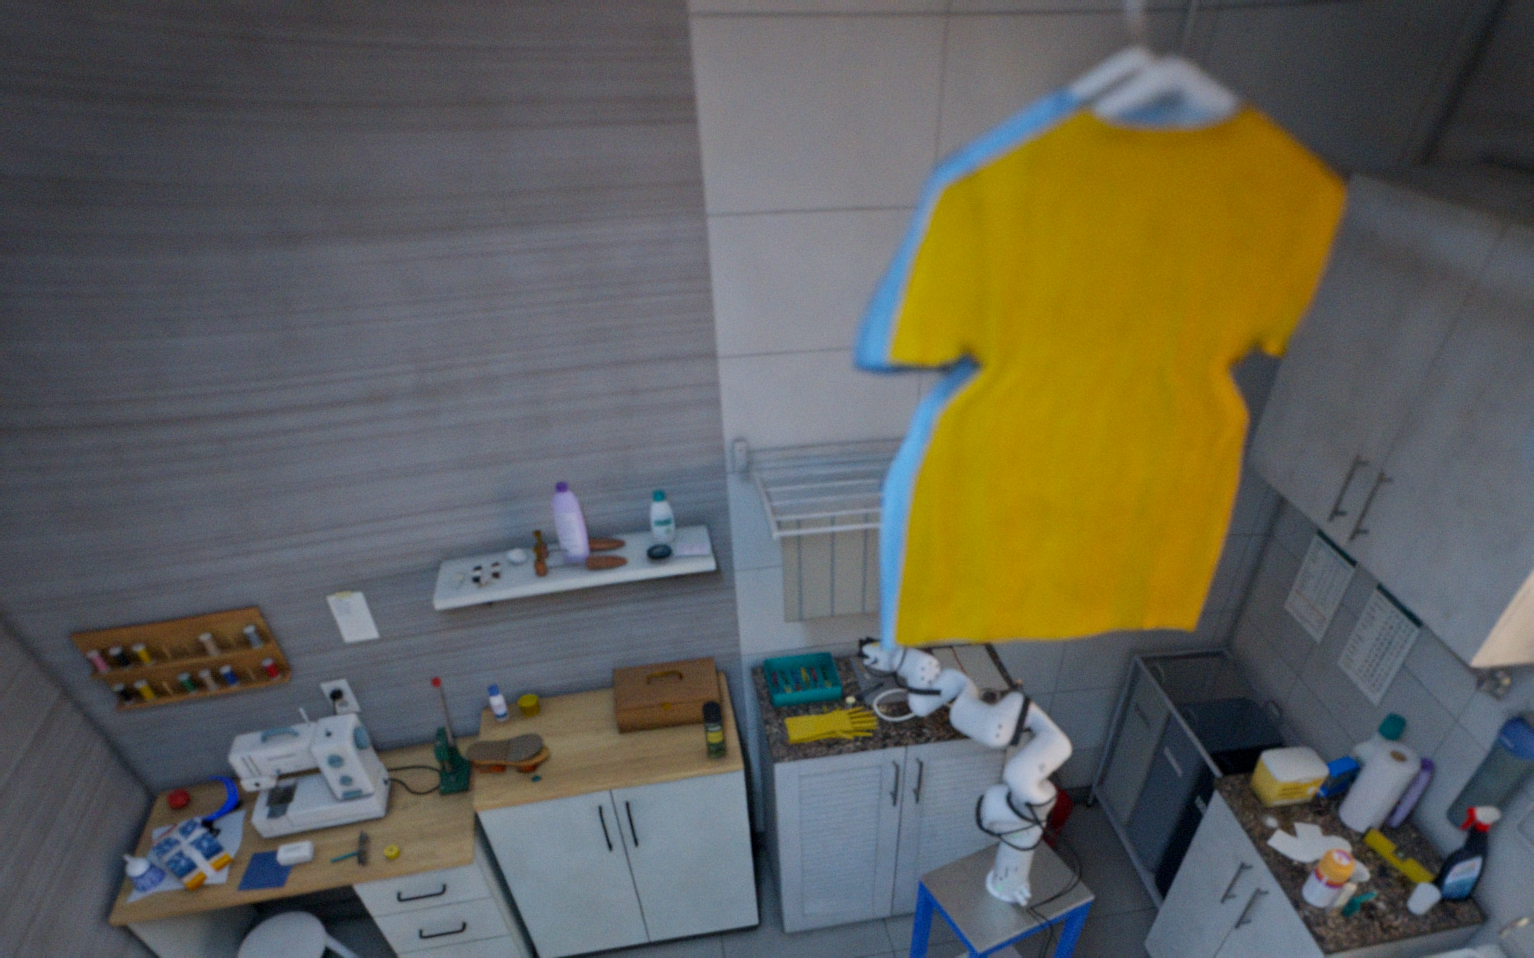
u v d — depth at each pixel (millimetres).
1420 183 1666
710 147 1633
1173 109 820
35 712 2112
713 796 2553
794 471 2245
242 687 2299
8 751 2008
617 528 2268
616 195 1664
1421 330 1668
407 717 2587
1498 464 1563
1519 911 2026
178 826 2413
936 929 3193
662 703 2478
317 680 2406
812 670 2710
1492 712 2004
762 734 2738
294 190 1554
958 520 1083
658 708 2495
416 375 1846
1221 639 3024
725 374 2003
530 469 2083
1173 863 3022
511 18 1444
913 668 2038
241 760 2228
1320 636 2554
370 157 1540
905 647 2042
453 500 2098
